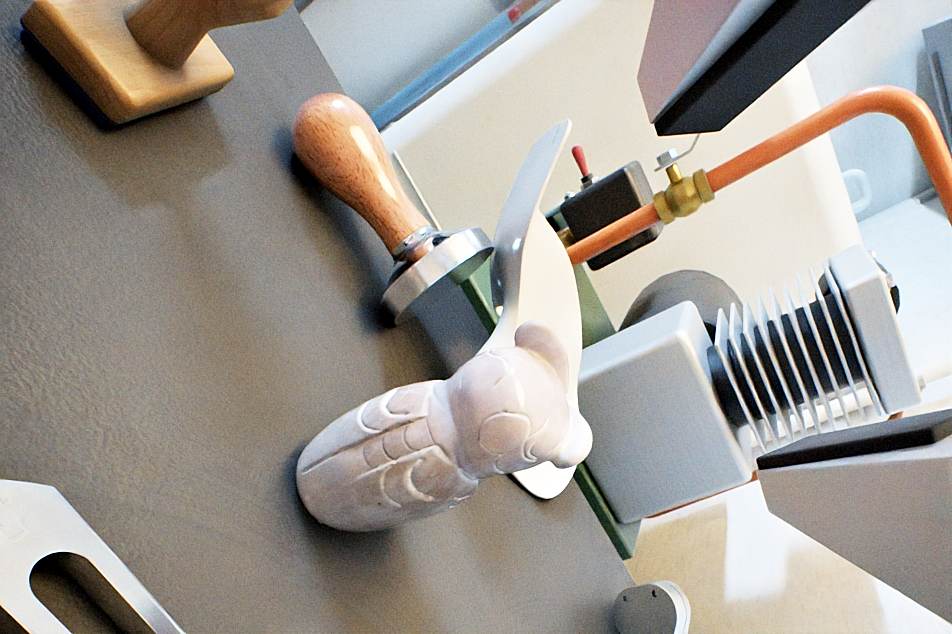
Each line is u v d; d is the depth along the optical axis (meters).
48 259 0.179
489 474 0.216
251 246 0.246
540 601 0.349
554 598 0.363
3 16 0.191
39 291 0.174
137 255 0.203
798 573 0.658
